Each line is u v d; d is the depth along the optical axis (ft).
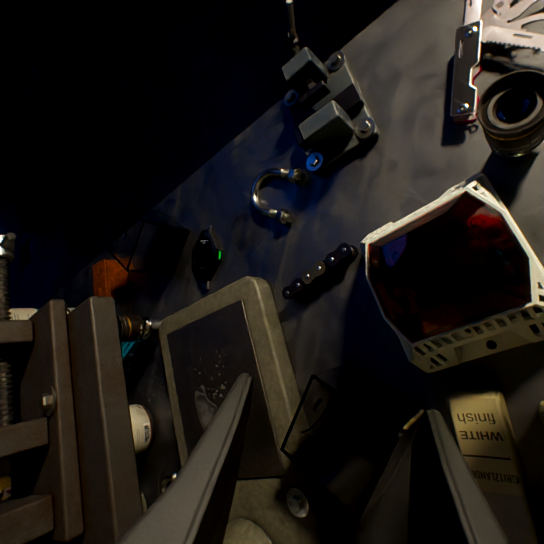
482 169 0.937
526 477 0.826
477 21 0.927
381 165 1.121
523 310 0.720
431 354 0.841
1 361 0.872
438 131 1.017
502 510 0.778
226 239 1.545
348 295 1.158
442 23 1.034
